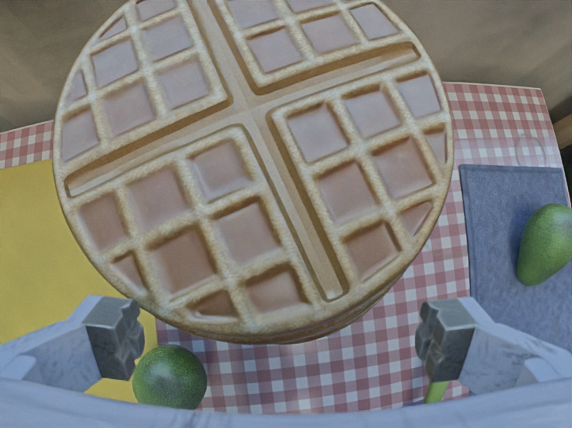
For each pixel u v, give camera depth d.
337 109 0.142
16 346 0.063
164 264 0.131
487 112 0.392
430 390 0.290
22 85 0.317
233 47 0.147
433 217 0.138
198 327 0.126
